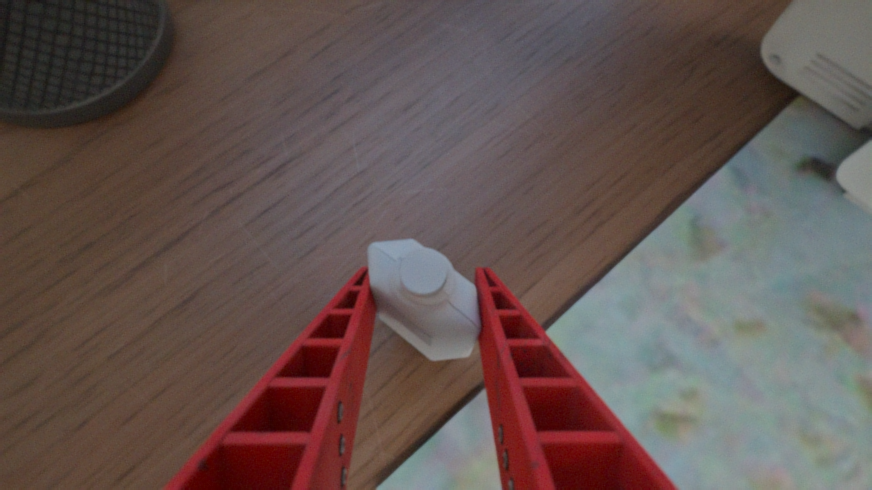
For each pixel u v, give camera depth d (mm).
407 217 196
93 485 160
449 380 175
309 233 193
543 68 224
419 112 214
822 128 214
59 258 186
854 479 165
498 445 102
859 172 193
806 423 171
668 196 204
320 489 73
